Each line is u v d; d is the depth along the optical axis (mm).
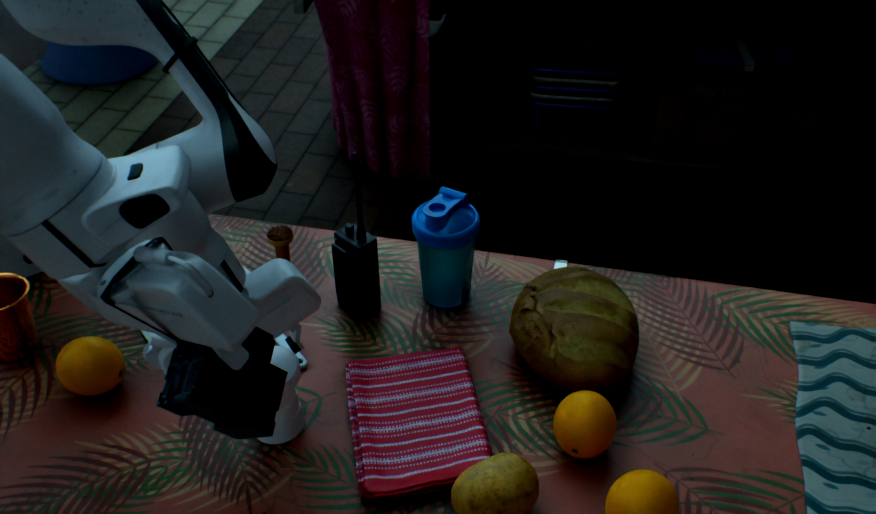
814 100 2920
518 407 1267
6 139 649
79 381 1254
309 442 1227
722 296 1437
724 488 1166
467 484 1098
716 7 3994
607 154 3142
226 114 1077
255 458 1209
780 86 2930
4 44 1328
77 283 769
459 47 3765
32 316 1349
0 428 1260
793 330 1376
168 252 682
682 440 1223
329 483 1176
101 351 1264
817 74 2980
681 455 1204
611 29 3857
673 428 1238
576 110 3169
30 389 1312
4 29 1317
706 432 1233
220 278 704
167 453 1219
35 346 1366
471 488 1093
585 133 3225
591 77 3089
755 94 2849
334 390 1296
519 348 1299
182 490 1174
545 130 3243
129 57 3865
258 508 1151
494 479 1093
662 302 1428
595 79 3092
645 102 3401
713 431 1234
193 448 1224
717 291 1446
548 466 1191
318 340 1373
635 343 1278
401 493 1140
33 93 671
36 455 1224
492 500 1087
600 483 1171
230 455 1214
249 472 1192
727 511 1141
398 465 1180
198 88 1070
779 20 2705
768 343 1358
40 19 1024
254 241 1559
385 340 1371
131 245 792
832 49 3673
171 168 706
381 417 1243
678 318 1400
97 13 1029
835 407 1265
